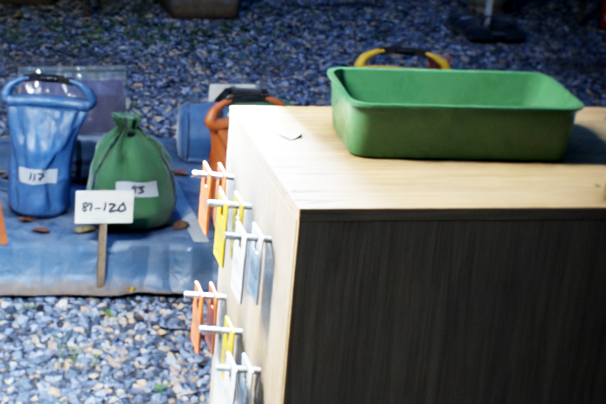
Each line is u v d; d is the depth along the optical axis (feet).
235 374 6.749
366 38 25.707
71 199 16.364
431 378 6.571
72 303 15.125
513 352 6.594
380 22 26.837
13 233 15.354
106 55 23.745
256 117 7.310
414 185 6.529
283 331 6.451
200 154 17.707
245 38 25.309
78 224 15.725
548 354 6.625
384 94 7.273
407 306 6.433
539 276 6.488
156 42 24.643
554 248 6.454
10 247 15.060
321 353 6.441
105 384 13.563
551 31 26.892
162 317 14.911
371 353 6.481
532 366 6.633
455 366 6.570
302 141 7.005
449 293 6.445
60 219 15.798
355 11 27.502
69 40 24.453
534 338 6.587
